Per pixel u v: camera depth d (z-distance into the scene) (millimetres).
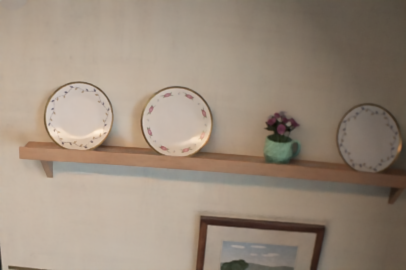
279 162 1492
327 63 1432
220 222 1659
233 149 1584
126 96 1573
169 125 1562
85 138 1603
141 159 1542
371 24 1362
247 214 1659
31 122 1653
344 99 1464
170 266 1777
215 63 1490
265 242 1668
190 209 1684
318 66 1440
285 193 1610
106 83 1567
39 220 1787
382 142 1469
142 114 1560
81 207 1742
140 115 1589
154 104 1556
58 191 1733
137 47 1509
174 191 1669
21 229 1812
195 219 1695
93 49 1531
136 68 1534
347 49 1405
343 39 1396
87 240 1788
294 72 1460
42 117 1641
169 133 1565
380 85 1426
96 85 1574
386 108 1449
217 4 1422
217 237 1688
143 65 1527
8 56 1579
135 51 1515
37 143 1658
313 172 1471
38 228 1800
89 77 1567
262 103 1513
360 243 1632
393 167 1515
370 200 1570
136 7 1463
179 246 1742
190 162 1522
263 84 1490
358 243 1634
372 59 1401
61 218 1770
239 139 1568
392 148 1461
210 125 1535
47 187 1733
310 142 1533
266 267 1704
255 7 1407
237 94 1515
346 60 1418
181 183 1654
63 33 1526
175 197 1676
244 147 1575
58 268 1850
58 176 1712
